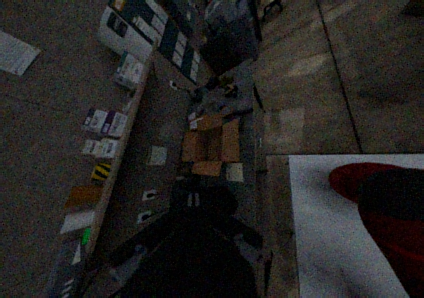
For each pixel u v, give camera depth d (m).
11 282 0.384
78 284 0.334
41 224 0.439
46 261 0.441
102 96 0.621
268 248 0.989
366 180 0.198
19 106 0.421
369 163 0.360
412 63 0.630
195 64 1.321
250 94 0.708
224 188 0.610
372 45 1.012
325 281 0.359
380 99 0.900
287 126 1.276
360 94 0.970
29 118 0.436
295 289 0.917
